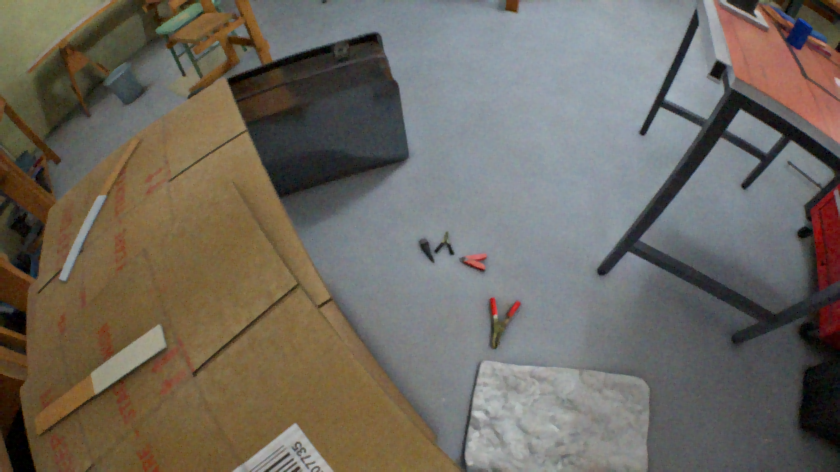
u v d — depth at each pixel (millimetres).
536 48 1743
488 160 1292
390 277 1060
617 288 995
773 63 410
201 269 313
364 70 1007
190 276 309
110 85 1688
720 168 1241
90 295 314
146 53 2450
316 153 1128
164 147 453
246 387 256
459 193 1216
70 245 361
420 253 1099
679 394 799
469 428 801
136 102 1881
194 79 1892
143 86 2011
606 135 1350
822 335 681
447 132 1385
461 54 1719
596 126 1381
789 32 518
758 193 1161
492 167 1273
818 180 1192
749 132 1377
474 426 801
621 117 1414
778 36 499
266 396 253
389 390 699
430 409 849
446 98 1508
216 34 1327
